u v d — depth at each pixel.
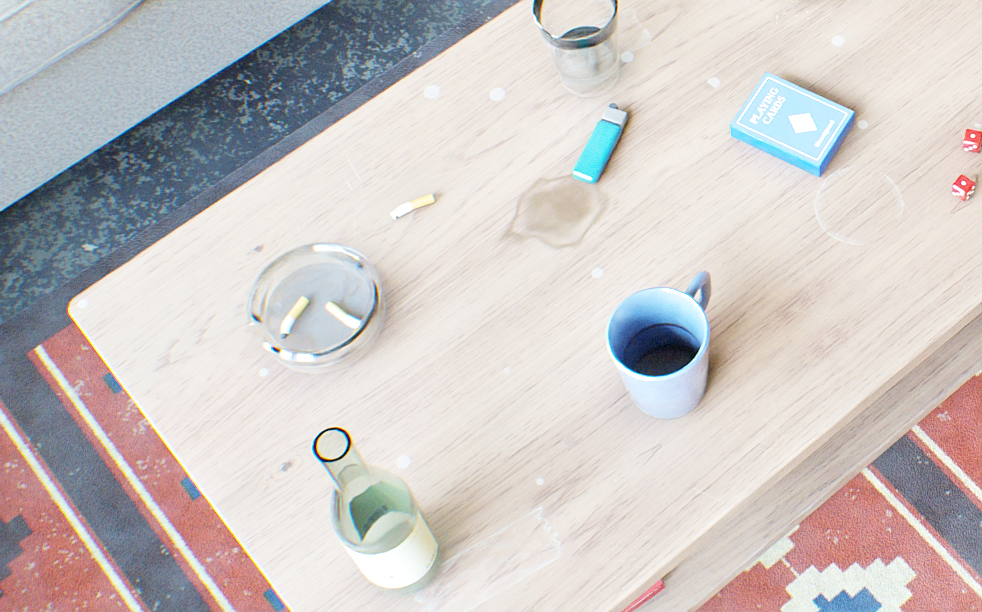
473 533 1.436
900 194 1.618
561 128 1.638
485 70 1.667
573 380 1.509
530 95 1.655
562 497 1.455
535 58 1.677
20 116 1.818
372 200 1.591
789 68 1.683
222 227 1.570
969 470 1.929
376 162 1.611
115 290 1.533
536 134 1.634
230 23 1.952
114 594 1.816
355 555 1.332
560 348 1.524
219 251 1.557
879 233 1.596
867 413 1.797
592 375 1.513
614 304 1.548
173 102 2.131
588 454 1.476
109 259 2.014
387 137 1.625
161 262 1.549
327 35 2.191
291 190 1.592
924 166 1.634
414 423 1.483
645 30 1.699
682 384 1.434
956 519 1.900
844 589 1.855
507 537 1.436
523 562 1.426
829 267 1.576
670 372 1.510
